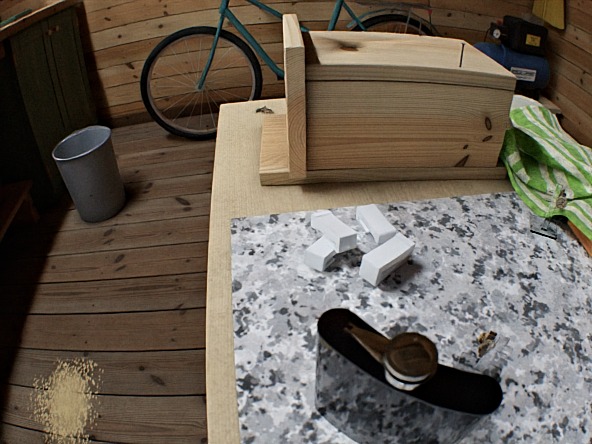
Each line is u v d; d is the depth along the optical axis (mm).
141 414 825
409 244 310
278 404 236
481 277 315
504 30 1647
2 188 1220
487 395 138
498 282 309
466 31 1963
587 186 384
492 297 297
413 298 302
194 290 1152
